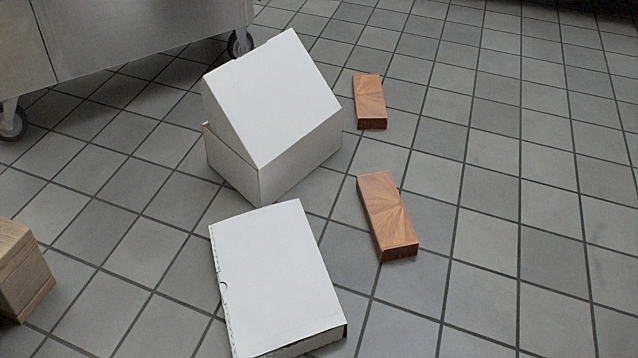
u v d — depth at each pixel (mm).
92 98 1457
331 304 902
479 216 1119
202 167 1234
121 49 1314
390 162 1253
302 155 1164
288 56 1200
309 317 880
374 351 879
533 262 1025
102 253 1034
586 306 948
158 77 1543
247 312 889
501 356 873
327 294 917
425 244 1059
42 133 1332
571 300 958
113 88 1497
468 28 1800
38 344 880
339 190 1178
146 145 1297
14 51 1166
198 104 1435
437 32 1775
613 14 1902
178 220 1104
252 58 1148
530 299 959
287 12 1886
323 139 1211
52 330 901
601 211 1133
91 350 874
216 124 1117
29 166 1233
